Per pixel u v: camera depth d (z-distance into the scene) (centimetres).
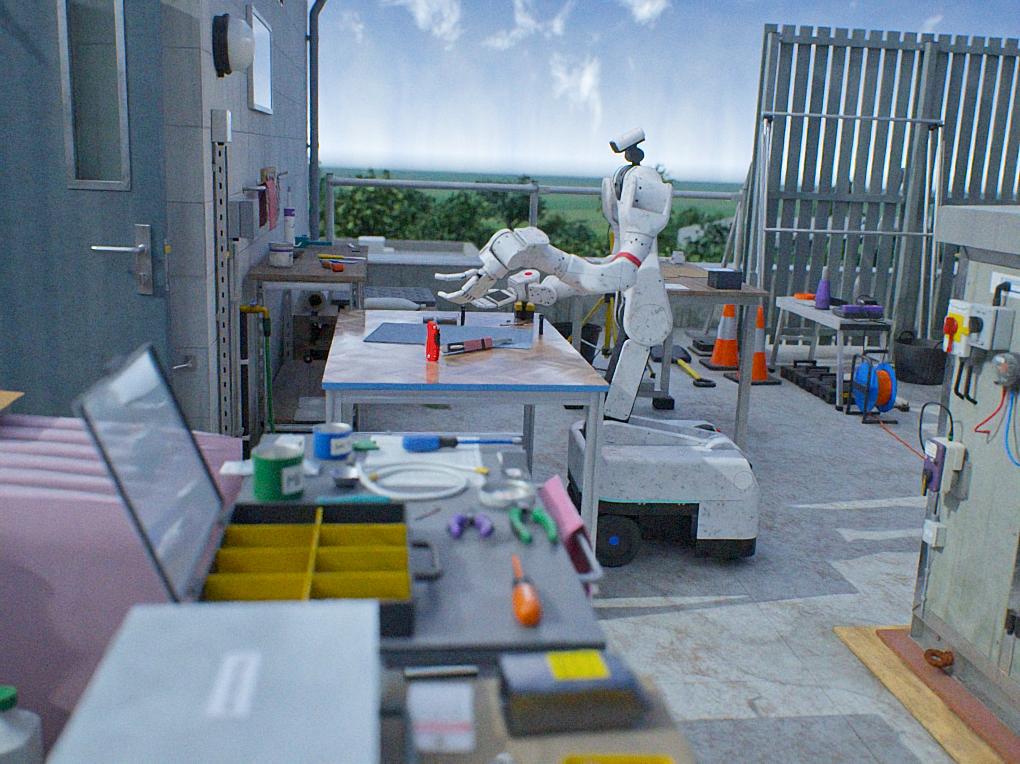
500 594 129.0
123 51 279.9
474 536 148.1
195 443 142.0
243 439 390.3
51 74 281.8
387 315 378.4
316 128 732.6
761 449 477.6
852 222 687.5
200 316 315.4
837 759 229.5
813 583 326.1
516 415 521.6
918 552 356.4
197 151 304.5
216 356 333.1
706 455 329.8
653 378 623.8
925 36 665.7
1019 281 237.8
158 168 286.9
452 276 288.7
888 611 307.7
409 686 102.0
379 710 85.0
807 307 597.1
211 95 317.7
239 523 145.3
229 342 340.7
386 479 172.1
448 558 139.7
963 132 683.5
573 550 172.4
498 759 88.9
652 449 334.1
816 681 264.0
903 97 672.9
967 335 248.4
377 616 115.2
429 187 641.2
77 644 179.0
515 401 275.5
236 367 372.2
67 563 175.3
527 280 370.3
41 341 298.4
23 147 286.3
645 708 94.6
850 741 236.9
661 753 92.3
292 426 409.2
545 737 94.0
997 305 241.9
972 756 230.6
